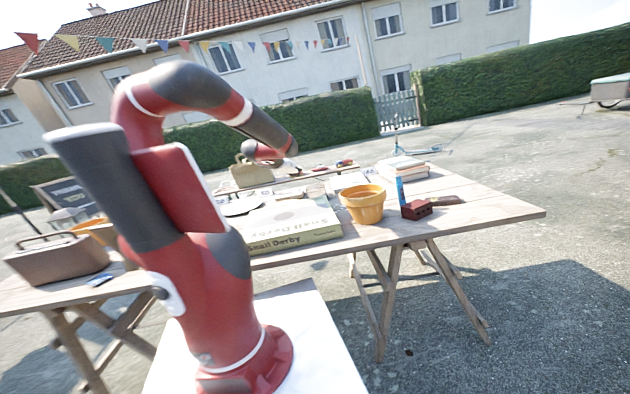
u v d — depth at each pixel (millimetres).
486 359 1001
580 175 2310
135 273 860
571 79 6331
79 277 919
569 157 2758
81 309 890
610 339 979
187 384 553
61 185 3773
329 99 6319
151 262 402
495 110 6612
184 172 346
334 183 1260
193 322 444
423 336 1147
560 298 1186
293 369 536
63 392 1255
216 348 462
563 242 1534
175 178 357
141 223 378
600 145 2905
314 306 694
